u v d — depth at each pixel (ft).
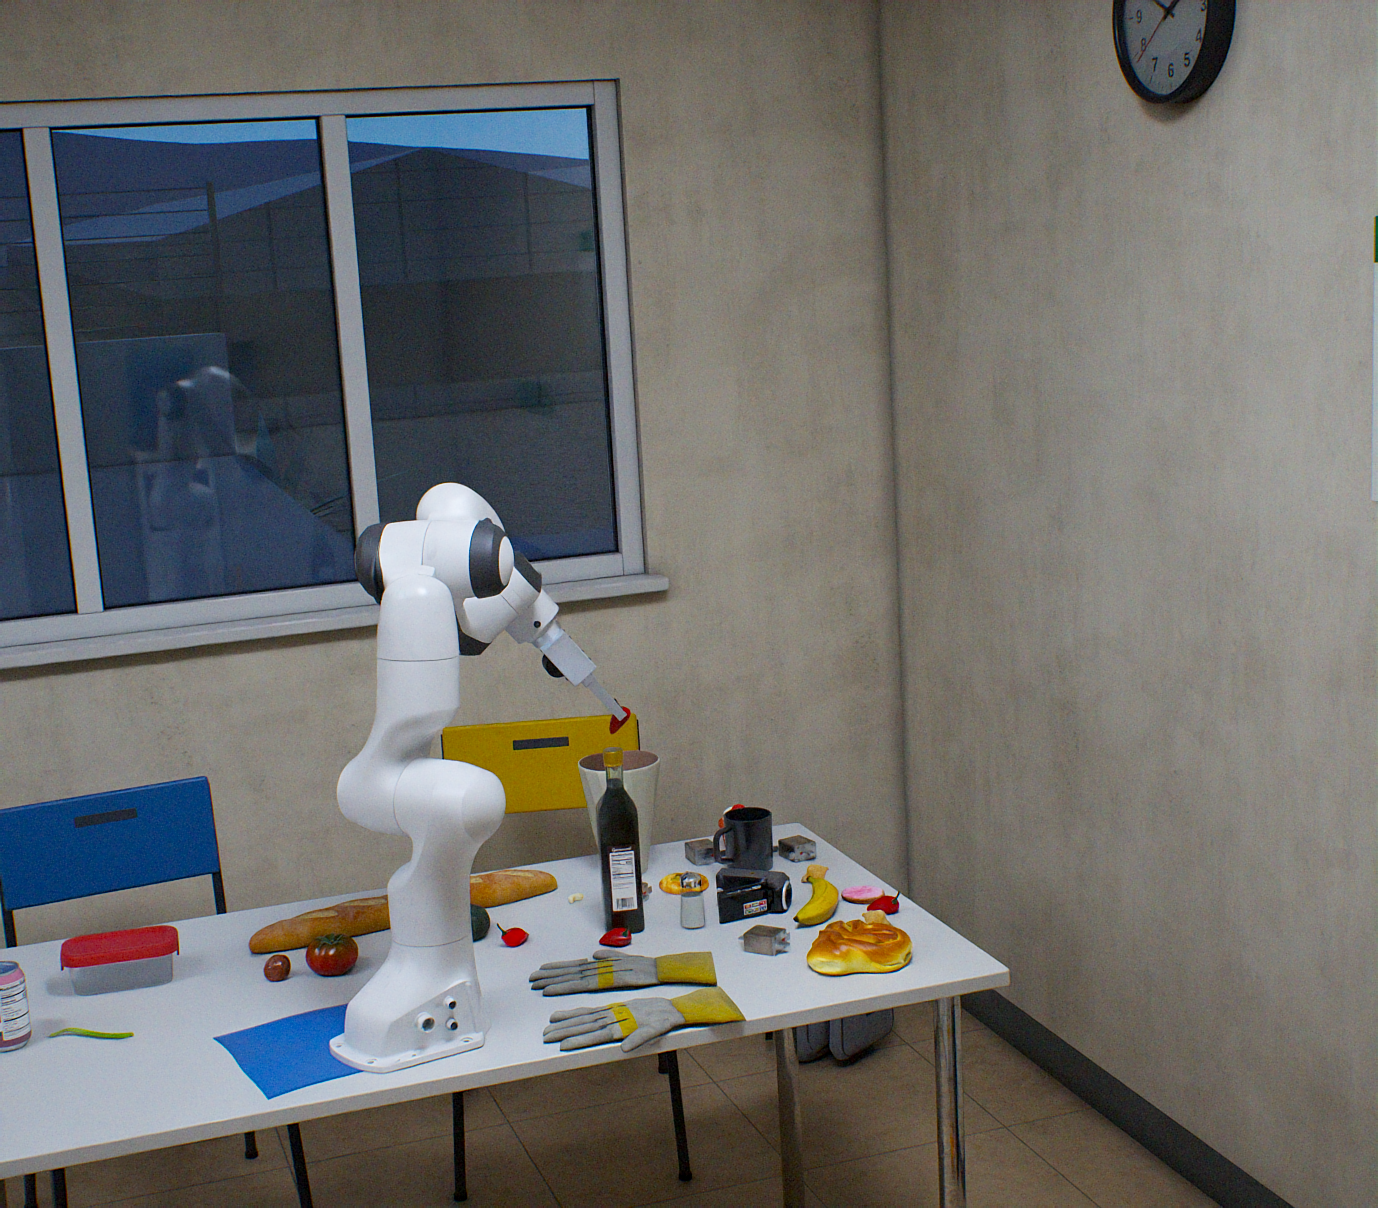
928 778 15.311
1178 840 12.057
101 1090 8.797
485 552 8.979
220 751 13.979
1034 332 12.992
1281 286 10.489
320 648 14.084
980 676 14.286
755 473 14.913
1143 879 12.492
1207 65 10.711
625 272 14.426
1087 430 12.507
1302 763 10.795
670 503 14.738
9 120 12.951
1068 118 12.295
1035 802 13.721
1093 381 12.372
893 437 15.200
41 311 13.295
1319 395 10.295
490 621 10.298
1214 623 11.431
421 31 13.608
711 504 14.842
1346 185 9.905
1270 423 10.716
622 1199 12.563
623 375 14.548
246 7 13.222
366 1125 13.795
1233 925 11.603
